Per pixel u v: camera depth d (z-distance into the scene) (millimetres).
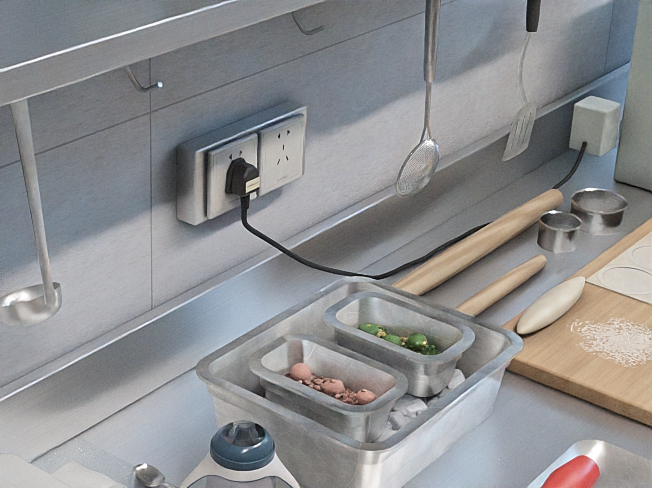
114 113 1528
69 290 1555
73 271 1551
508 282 1959
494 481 1564
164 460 1572
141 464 1544
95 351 1589
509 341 1656
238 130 1680
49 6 1172
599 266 2013
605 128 2276
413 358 1586
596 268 2007
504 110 2281
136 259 1634
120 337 1618
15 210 1450
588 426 1675
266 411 1516
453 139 2170
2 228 1443
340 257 1960
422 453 1549
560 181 2293
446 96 2112
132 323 1647
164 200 1643
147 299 1673
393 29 1935
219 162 1641
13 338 1505
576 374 1737
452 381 1685
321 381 1588
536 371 1755
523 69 2292
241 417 1551
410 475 1546
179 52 1585
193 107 1635
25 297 1439
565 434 1657
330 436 1452
